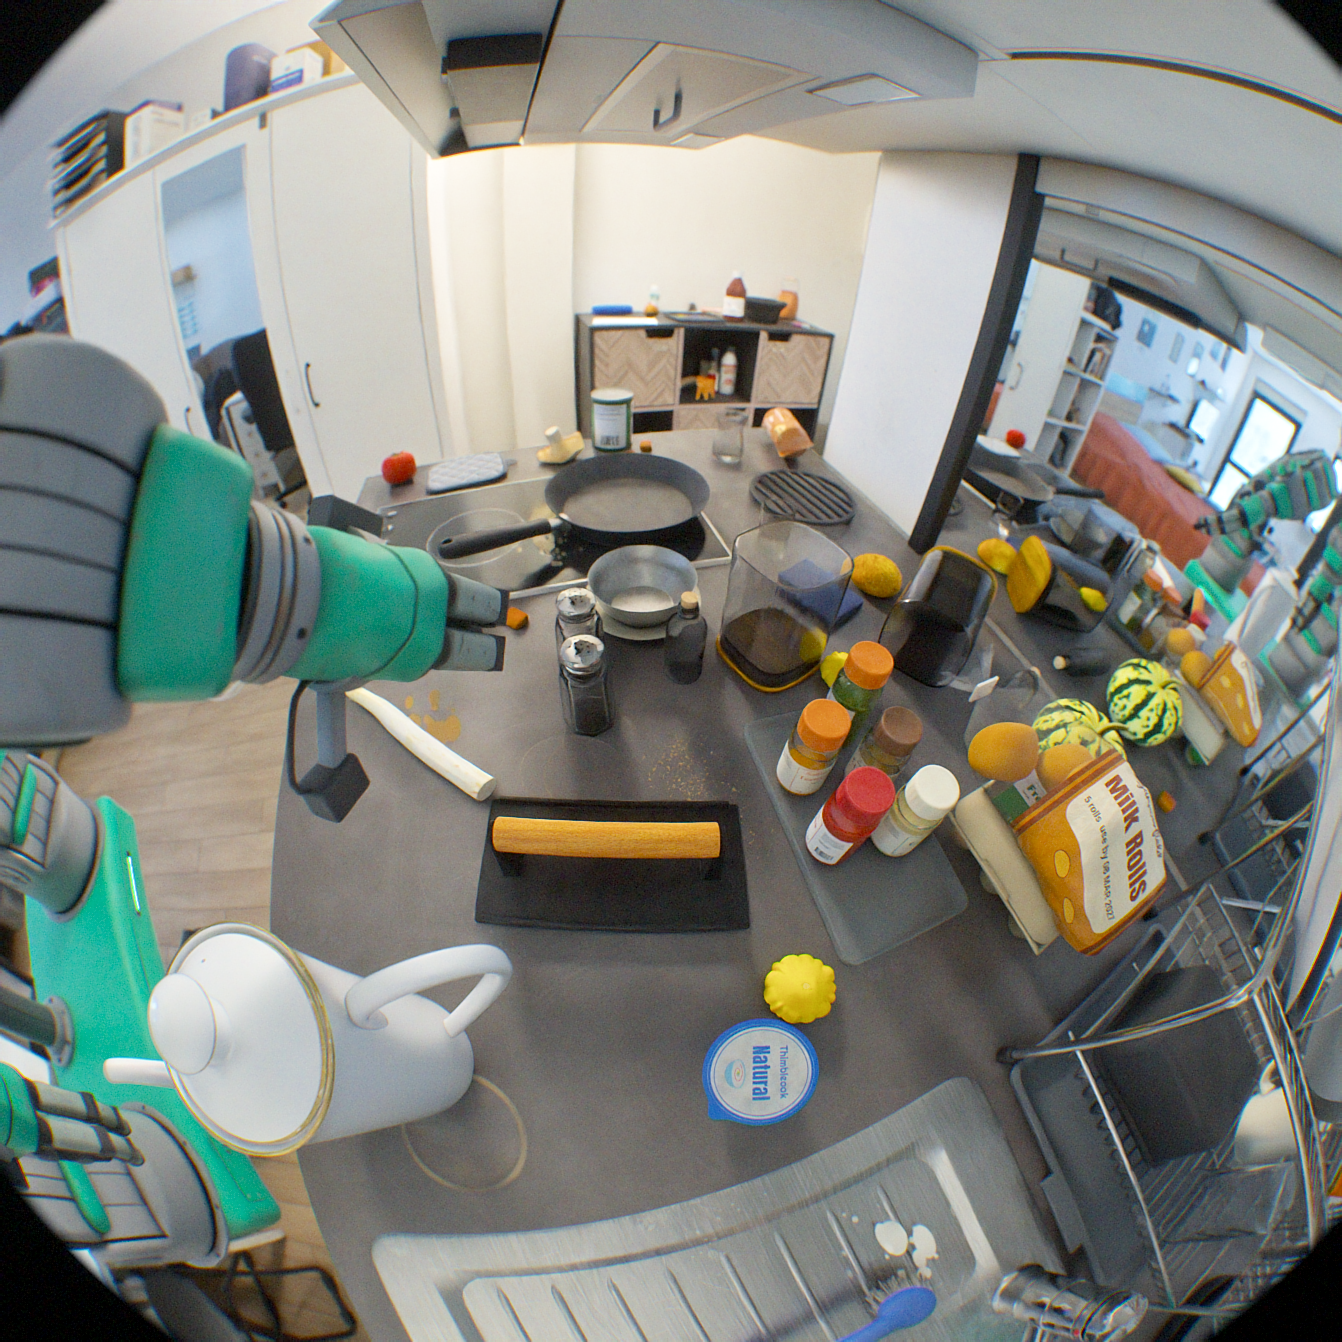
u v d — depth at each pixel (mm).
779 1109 197
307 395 1052
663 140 488
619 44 173
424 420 1270
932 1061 257
